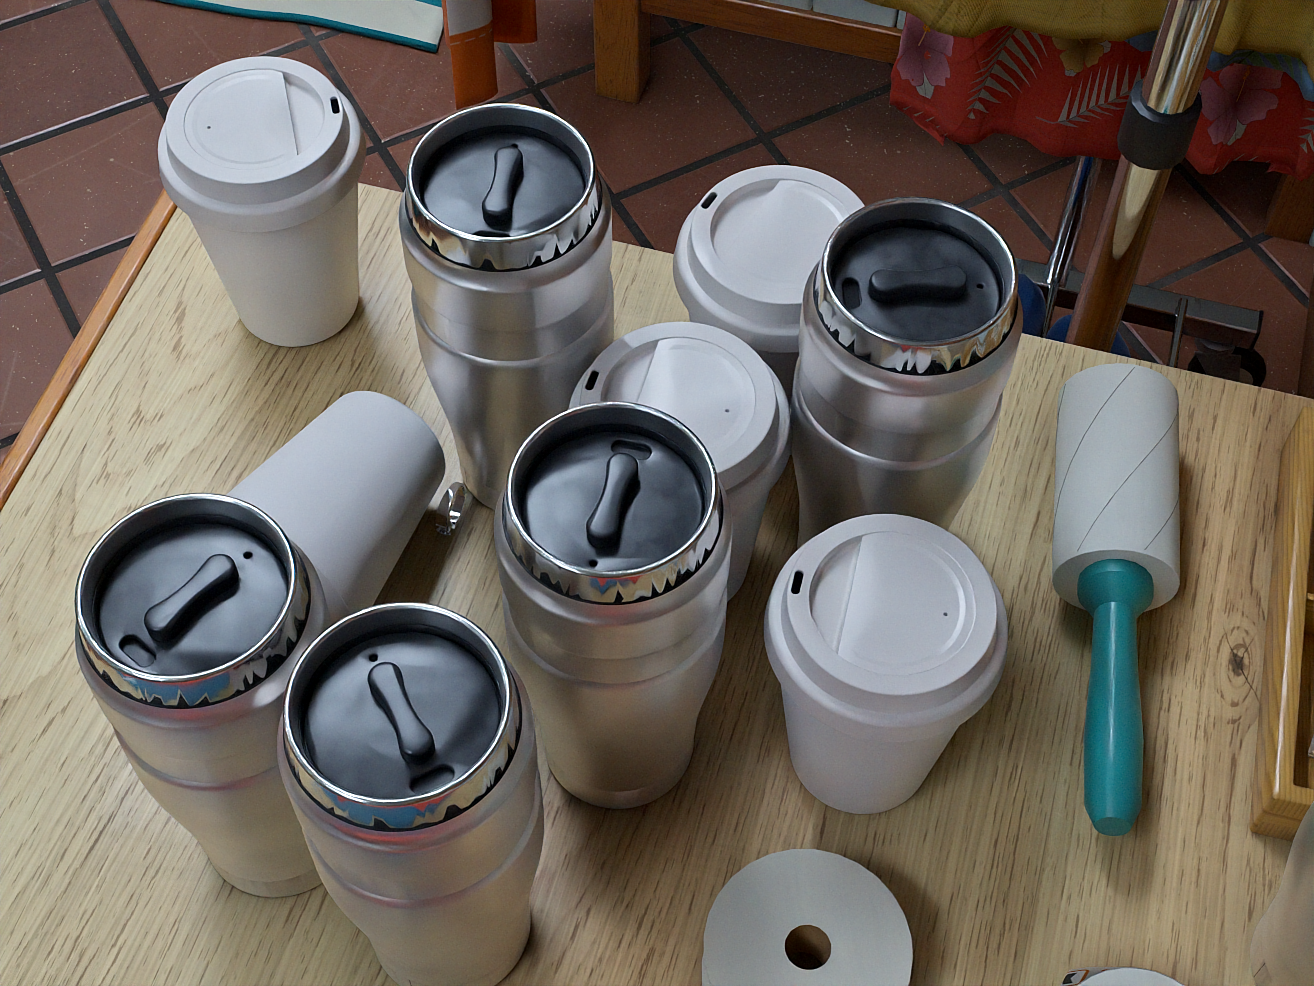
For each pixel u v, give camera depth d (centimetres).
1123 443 81.7
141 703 60.1
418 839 58.1
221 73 83.3
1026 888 76.0
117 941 74.4
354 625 60.4
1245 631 82.6
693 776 78.6
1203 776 78.8
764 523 85.5
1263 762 77.4
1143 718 80.2
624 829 77.2
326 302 88.3
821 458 73.8
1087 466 81.7
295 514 76.0
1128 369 83.9
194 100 82.4
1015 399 89.5
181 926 74.8
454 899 62.2
